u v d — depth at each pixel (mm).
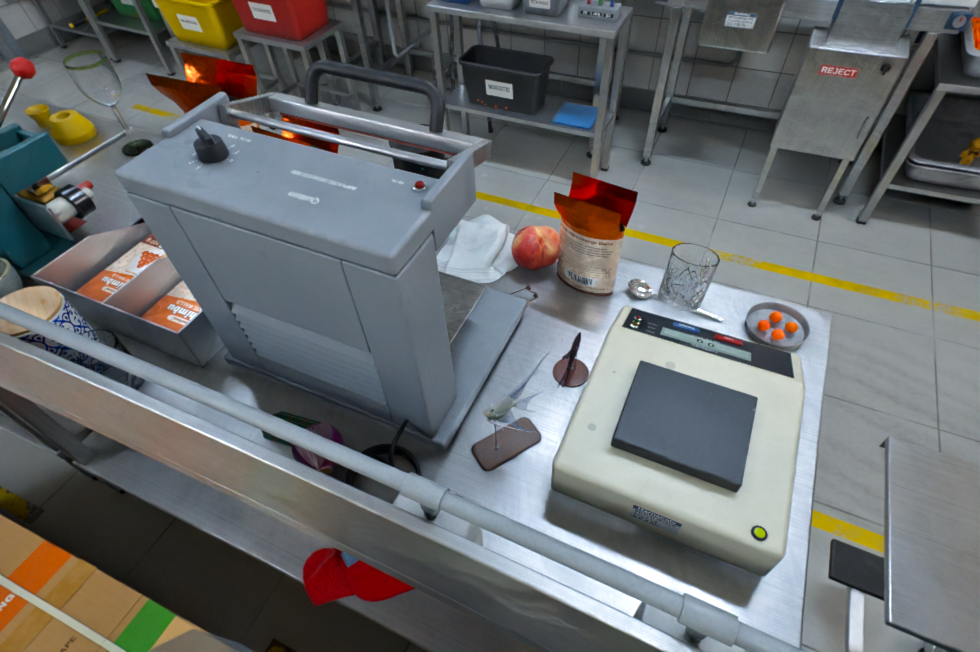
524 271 1090
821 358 928
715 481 696
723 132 2933
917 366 1936
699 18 2694
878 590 1331
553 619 569
